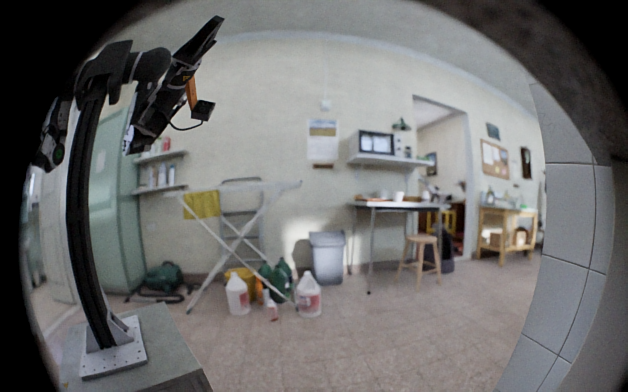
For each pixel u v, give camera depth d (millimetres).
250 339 1135
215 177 1841
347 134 2061
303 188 2072
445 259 2509
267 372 878
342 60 1854
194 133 1680
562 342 181
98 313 243
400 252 2452
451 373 814
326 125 1990
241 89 1696
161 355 314
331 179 2118
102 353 218
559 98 55
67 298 785
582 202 160
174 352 338
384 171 2227
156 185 1609
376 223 2316
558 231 212
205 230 1912
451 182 4678
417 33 1555
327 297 1753
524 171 2743
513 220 2809
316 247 1881
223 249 1847
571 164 166
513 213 2207
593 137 66
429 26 1359
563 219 201
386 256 2418
